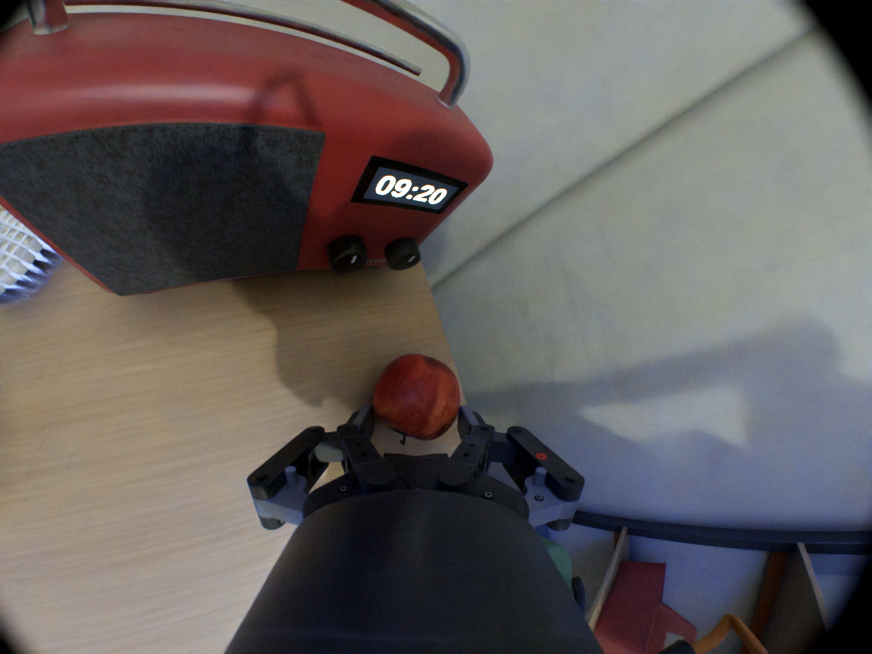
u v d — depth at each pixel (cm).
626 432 44.3
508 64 17.2
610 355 47.5
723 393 24.8
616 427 46.7
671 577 26.3
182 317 12.3
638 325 40.7
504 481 83.0
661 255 33.6
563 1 8.9
